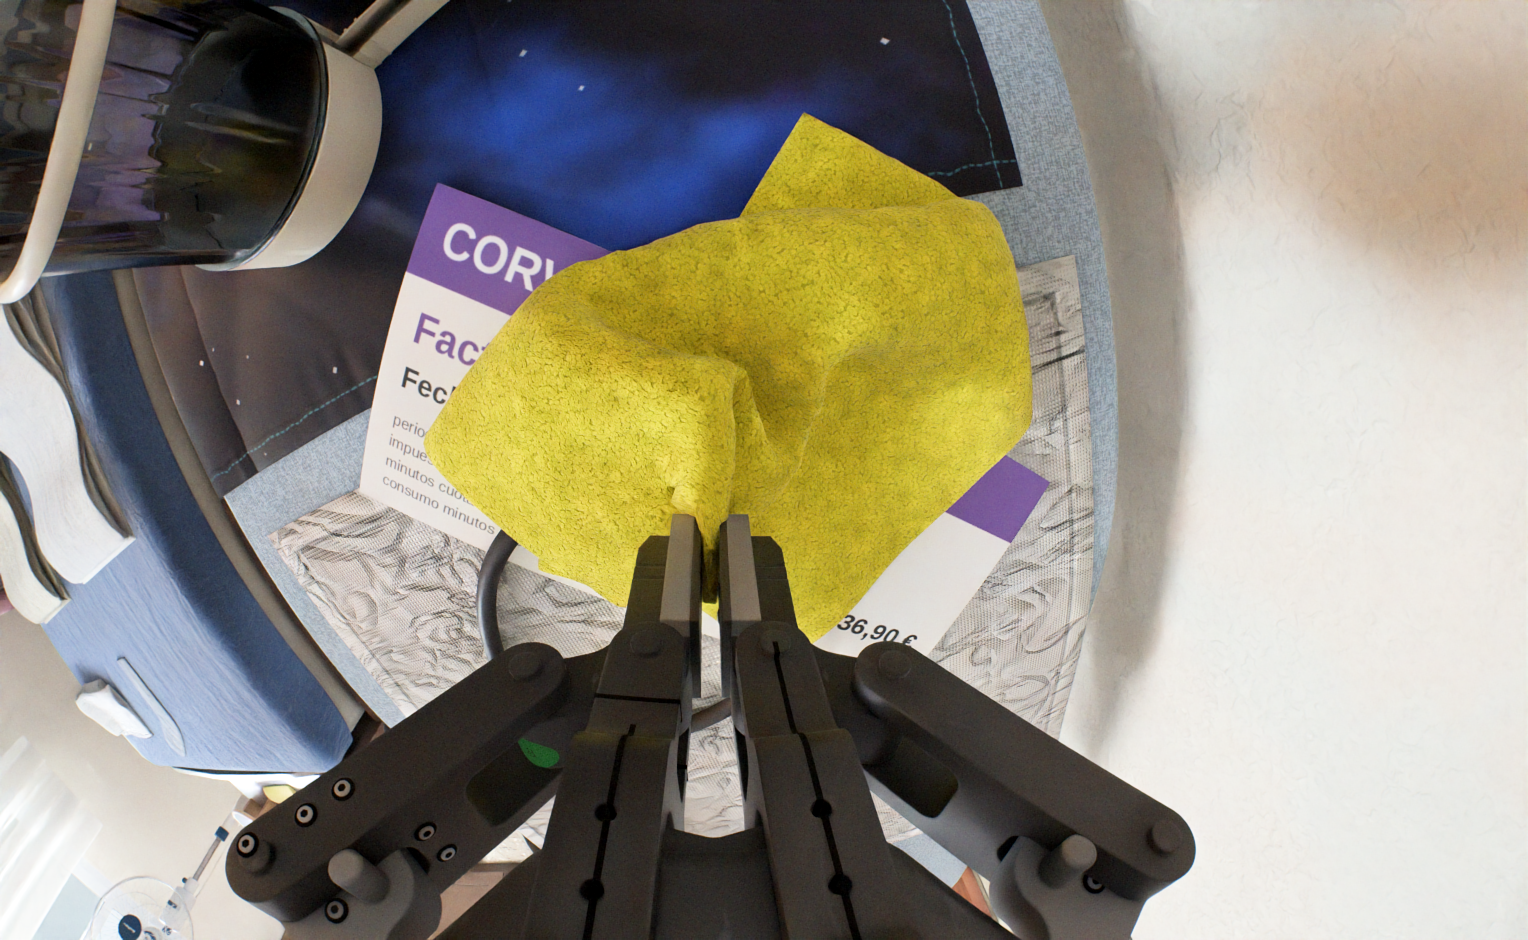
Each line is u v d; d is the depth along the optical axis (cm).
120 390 42.9
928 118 11.1
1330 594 10.7
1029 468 15.3
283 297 10.7
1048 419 14.7
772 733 6.0
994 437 13.7
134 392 45.9
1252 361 13.0
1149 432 20.4
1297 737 12.0
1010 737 5.8
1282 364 11.6
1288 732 12.5
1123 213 17.1
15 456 31.0
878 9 9.9
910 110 11.0
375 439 12.5
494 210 10.8
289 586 14.2
